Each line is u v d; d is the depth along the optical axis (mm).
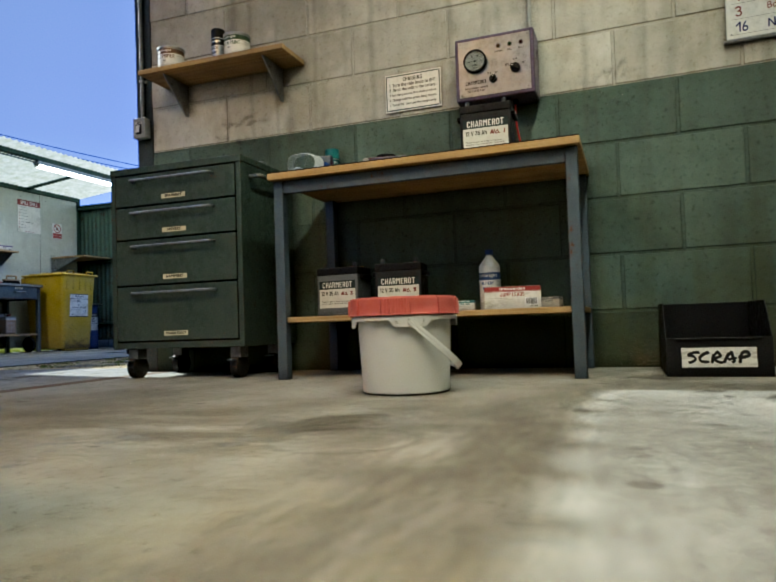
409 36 2965
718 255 2515
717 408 1390
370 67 3025
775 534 595
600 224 2662
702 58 2554
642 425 1201
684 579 499
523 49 2636
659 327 2509
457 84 2727
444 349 1798
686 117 2566
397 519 670
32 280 8693
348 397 1827
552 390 1835
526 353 2747
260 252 2828
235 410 1623
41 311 8655
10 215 8843
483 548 577
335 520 674
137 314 2863
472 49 2707
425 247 2911
